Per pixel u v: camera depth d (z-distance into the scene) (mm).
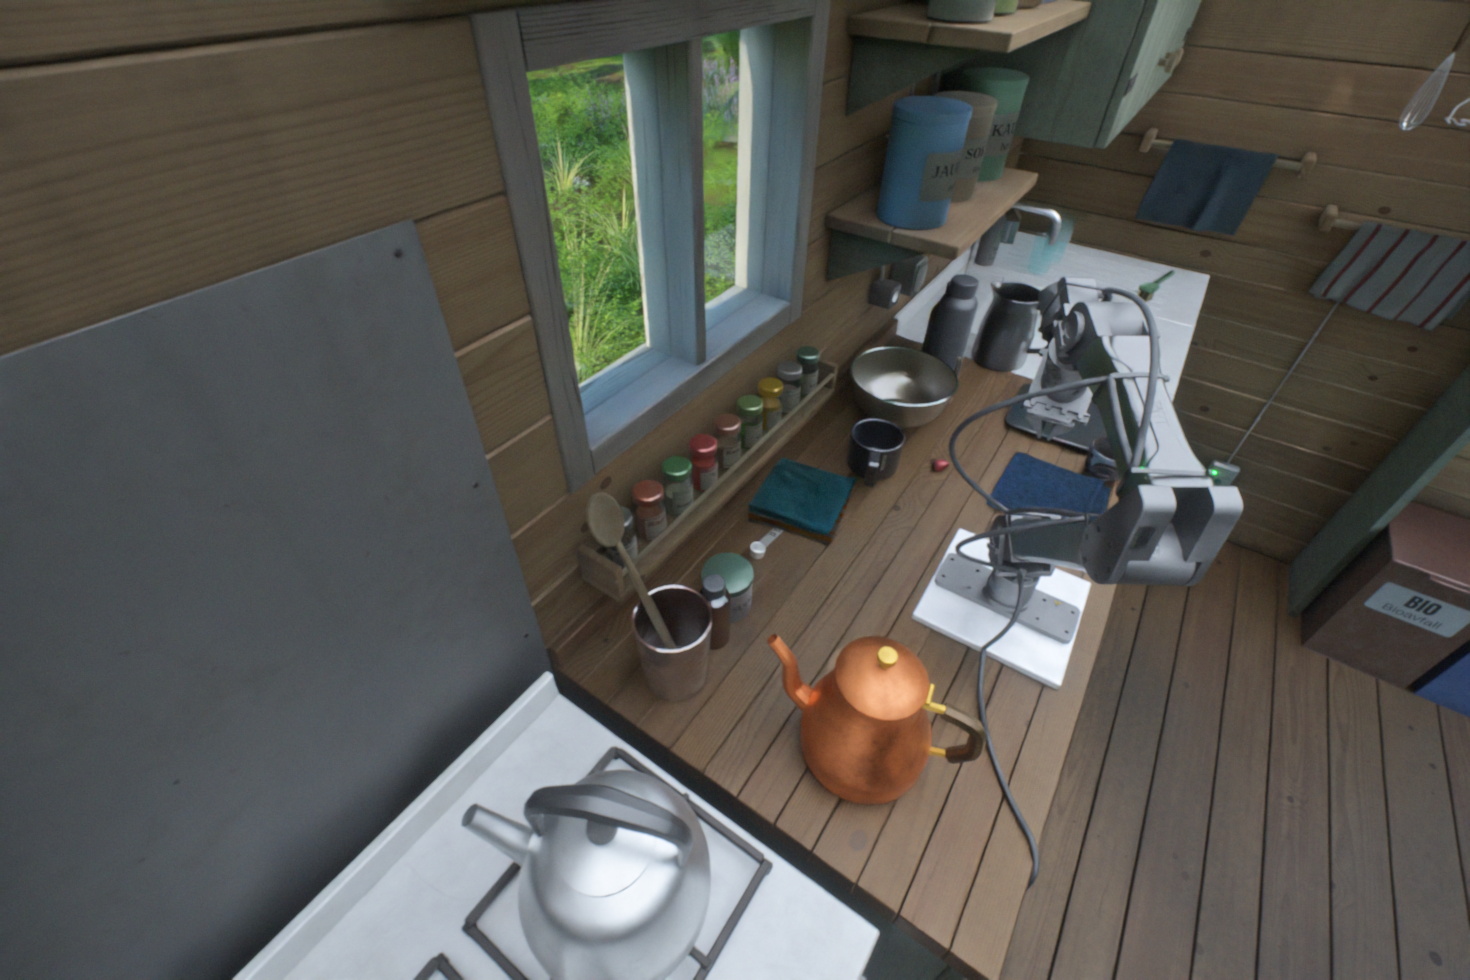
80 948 491
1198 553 612
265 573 498
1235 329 1929
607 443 800
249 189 398
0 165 312
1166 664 1906
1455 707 1803
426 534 616
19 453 354
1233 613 2062
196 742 504
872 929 665
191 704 489
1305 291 1788
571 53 544
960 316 1283
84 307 356
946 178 966
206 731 508
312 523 514
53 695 412
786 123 910
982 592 972
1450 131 1485
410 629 646
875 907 704
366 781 678
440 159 490
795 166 937
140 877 509
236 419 439
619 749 778
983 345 1464
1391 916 1436
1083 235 2022
